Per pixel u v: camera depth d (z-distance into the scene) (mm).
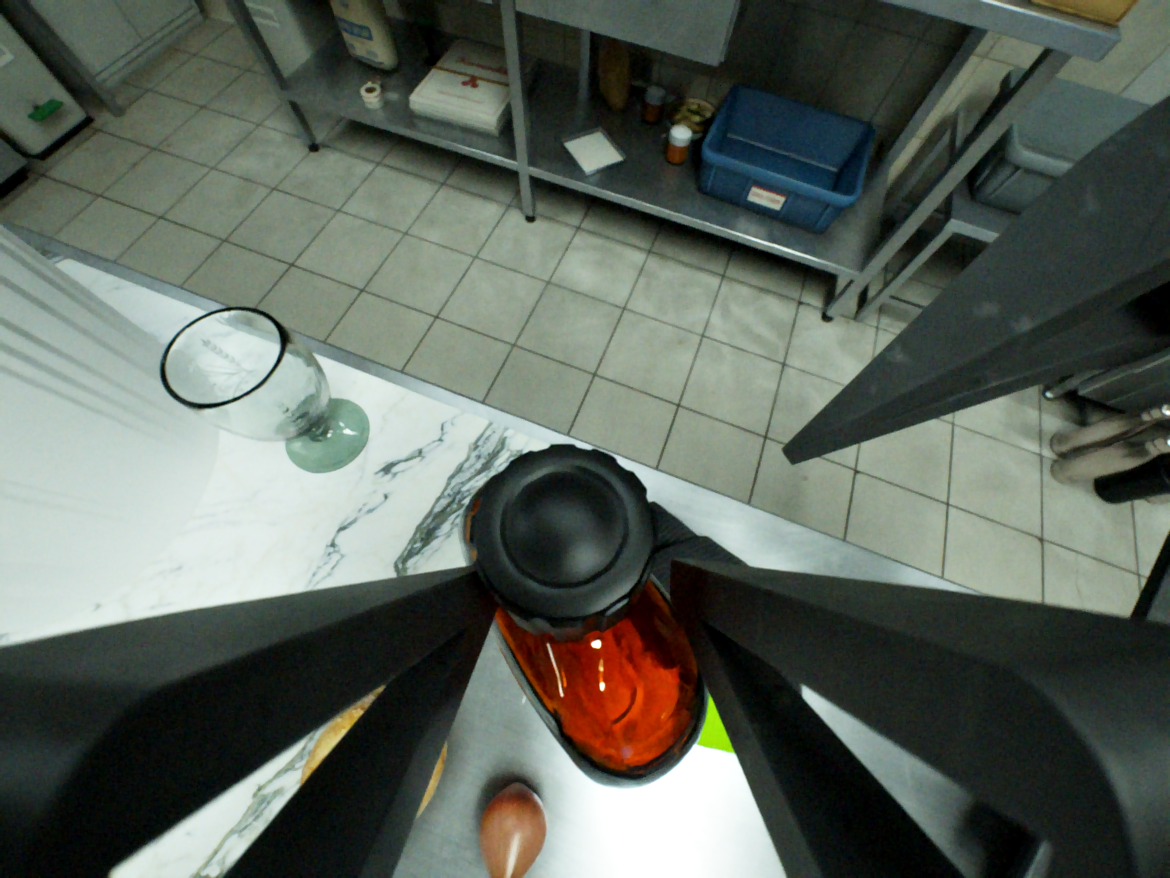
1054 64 826
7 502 242
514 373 1455
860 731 329
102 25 1795
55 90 1681
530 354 1485
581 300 1580
